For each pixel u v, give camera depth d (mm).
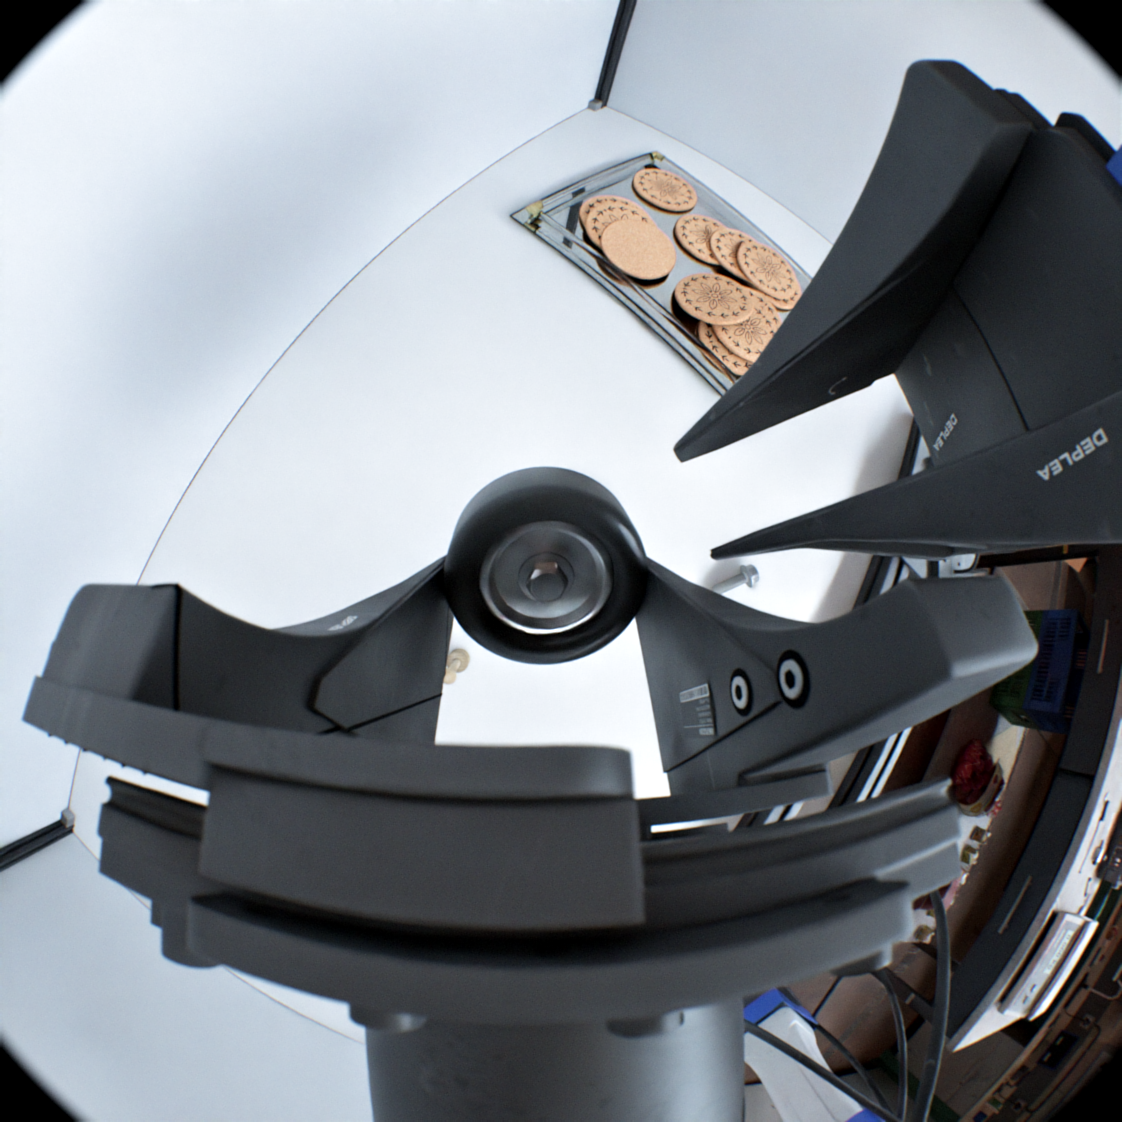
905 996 602
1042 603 1565
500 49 278
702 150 520
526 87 367
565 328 453
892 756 432
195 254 218
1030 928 426
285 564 389
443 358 430
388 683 83
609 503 115
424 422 422
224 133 157
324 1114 190
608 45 377
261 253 281
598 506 112
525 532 119
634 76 431
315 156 245
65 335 151
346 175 293
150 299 207
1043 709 884
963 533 58
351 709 66
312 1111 186
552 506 110
